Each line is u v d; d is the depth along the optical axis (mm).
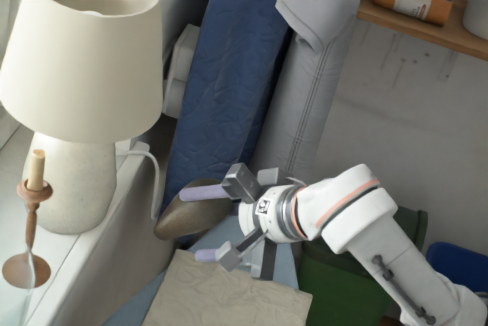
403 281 1063
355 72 2232
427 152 2317
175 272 1363
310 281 2310
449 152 2301
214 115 1352
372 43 2175
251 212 1064
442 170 2338
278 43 1317
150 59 1006
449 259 2440
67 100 980
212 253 1135
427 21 1917
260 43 1301
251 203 1068
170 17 1289
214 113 1350
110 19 940
